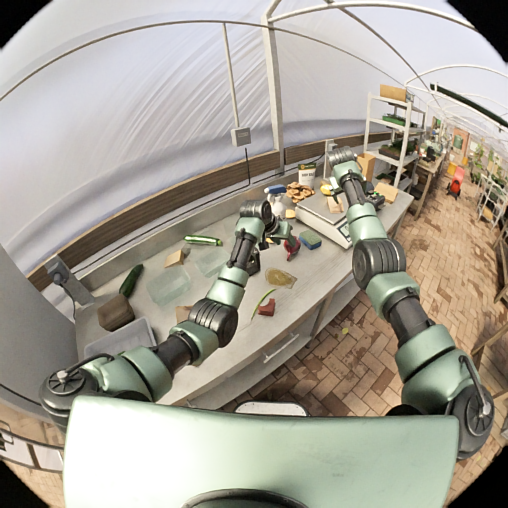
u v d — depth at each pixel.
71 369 0.141
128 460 0.058
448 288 1.427
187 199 0.949
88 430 0.066
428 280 1.567
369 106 1.271
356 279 0.364
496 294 1.092
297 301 0.671
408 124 1.069
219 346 0.387
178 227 0.948
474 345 0.887
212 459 0.066
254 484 0.053
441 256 1.750
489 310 1.023
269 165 1.135
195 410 0.091
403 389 0.153
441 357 0.127
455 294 1.349
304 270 0.766
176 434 0.077
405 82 1.591
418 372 0.142
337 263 0.770
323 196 0.973
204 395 0.984
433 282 1.534
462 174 2.270
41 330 0.479
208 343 0.340
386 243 0.311
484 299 1.145
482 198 2.182
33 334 0.414
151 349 0.261
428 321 0.177
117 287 0.797
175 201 0.914
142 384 0.196
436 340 0.148
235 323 0.436
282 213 0.871
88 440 0.060
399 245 0.302
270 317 0.640
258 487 0.052
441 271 1.602
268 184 1.150
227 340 0.408
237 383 1.032
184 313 0.653
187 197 0.943
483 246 1.684
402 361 0.177
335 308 1.319
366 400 0.978
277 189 0.806
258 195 1.151
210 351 0.345
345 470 0.051
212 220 1.053
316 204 0.921
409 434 0.053
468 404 0.059
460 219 2.230
